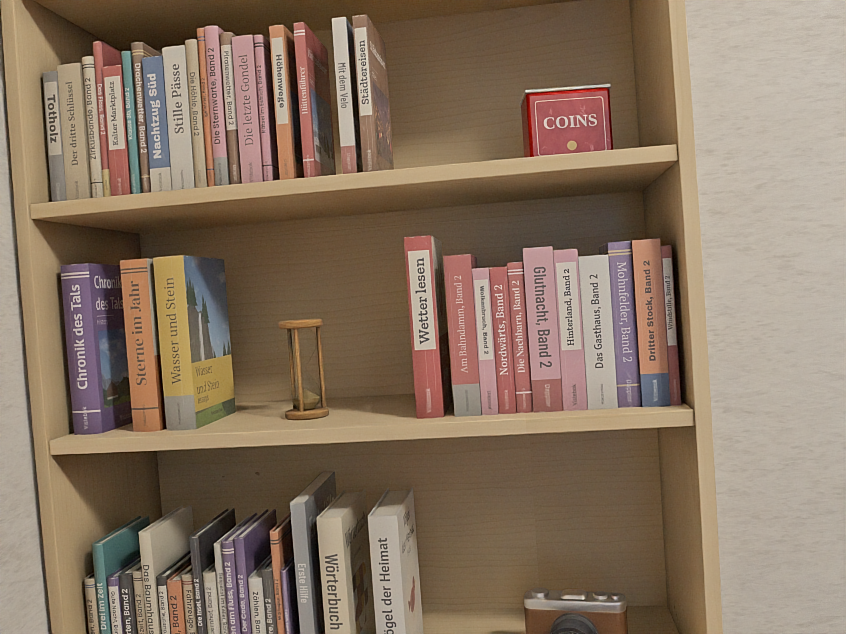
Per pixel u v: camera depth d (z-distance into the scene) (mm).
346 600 981
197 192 949
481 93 1182
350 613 990
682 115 869
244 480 1251
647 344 920
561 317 935
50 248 1017
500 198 1129
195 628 1012
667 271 915
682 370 937
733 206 1152
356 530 1048
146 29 1148
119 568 1058
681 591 1038
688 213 872
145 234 1258
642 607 1170
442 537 1213
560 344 937
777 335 1150
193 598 1012
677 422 885
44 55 1028
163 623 1017
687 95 868
